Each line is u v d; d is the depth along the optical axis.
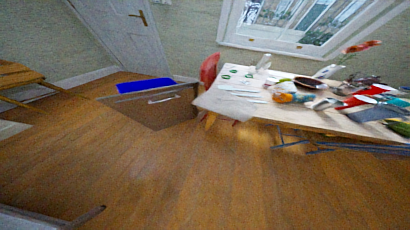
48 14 0.990
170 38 1.139
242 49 1.111
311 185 0.787
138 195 0.635
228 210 0.630
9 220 0.403
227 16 0.865
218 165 0.821
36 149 0.761
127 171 0.722
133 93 0.463
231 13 0.892
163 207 0.608
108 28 1.160
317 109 0.473
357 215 0.682
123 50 1.417
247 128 1.152
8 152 0.727
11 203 0.555
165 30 1.070
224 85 0.543
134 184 0.673
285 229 0.597
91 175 0.683
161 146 0.885
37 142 0.798
